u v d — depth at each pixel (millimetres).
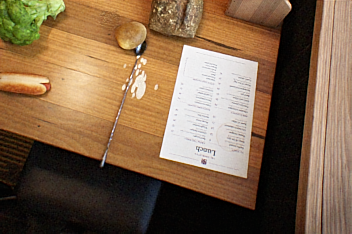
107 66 896
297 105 903
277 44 979
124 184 1019
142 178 1032
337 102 744
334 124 721
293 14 1187
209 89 895
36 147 1044
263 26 1001
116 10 975
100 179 1019
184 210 1413
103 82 876
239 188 795
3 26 802
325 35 818
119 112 838
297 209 671
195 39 959
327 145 699
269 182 934
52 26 932
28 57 886
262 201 944
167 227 1380
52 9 896
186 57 930
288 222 762
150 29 959
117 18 964
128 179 1027
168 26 906
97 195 1000
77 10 962
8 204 923
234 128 856
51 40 914
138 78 889
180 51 937
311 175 670
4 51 887
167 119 850
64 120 824
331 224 636
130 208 993
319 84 759
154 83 888
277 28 1003
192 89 890
